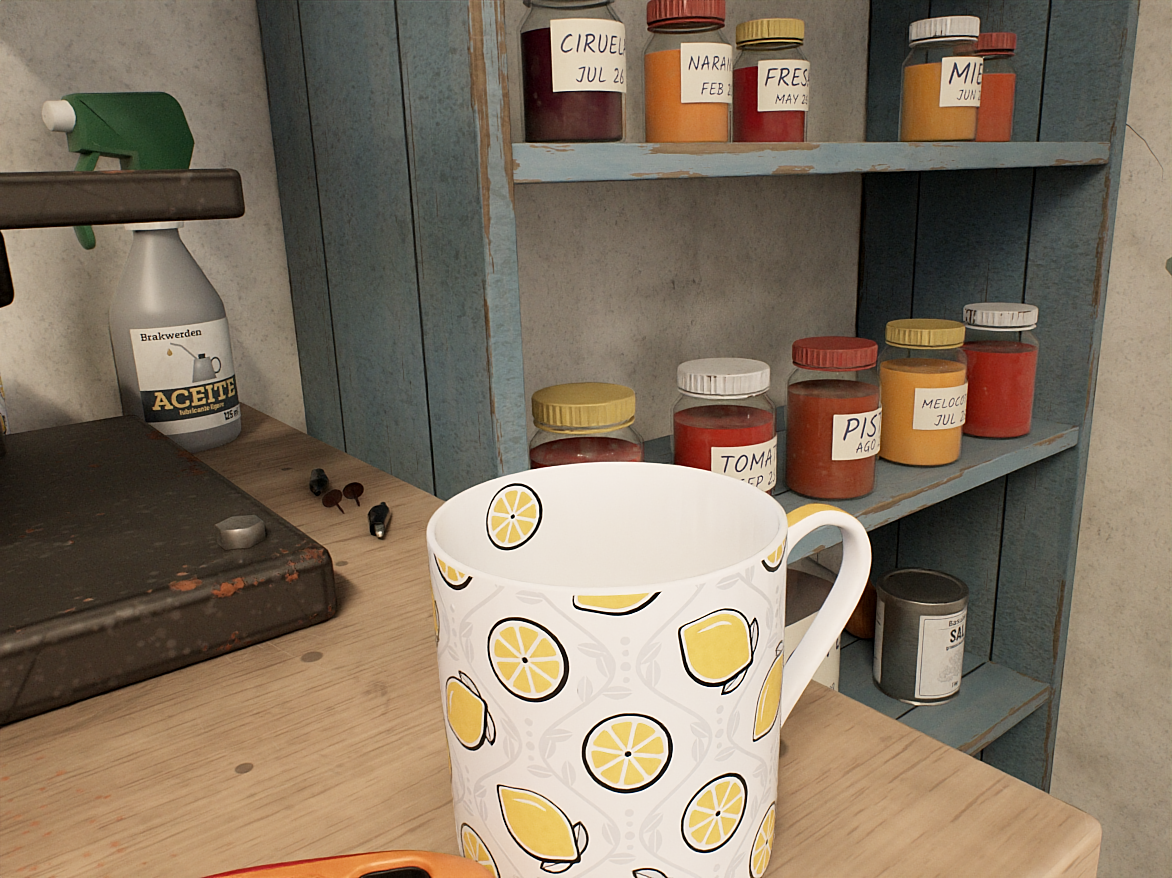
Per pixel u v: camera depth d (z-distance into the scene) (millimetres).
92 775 260
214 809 244
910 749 259
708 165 596
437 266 544
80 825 240
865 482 805
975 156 787
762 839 205
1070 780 1146
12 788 256
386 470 657
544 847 188
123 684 304
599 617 171
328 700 295
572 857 187
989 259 1060
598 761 179
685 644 175
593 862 186
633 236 957
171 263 565
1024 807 234
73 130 525
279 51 666
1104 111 936
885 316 1183
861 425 784
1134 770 1081
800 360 796
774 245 1095
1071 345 1006
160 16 651
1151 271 967
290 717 286
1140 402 1000
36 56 611
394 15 529
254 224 718
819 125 1106
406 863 181
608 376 972
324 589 342
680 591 171
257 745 272
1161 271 960
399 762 262
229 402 598
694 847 188
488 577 177
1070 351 1008
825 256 1159
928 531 1193
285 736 276
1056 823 228
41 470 452
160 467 450
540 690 177
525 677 178
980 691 1089
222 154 694
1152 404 991
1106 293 986
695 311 1034
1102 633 1080
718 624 177
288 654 325
